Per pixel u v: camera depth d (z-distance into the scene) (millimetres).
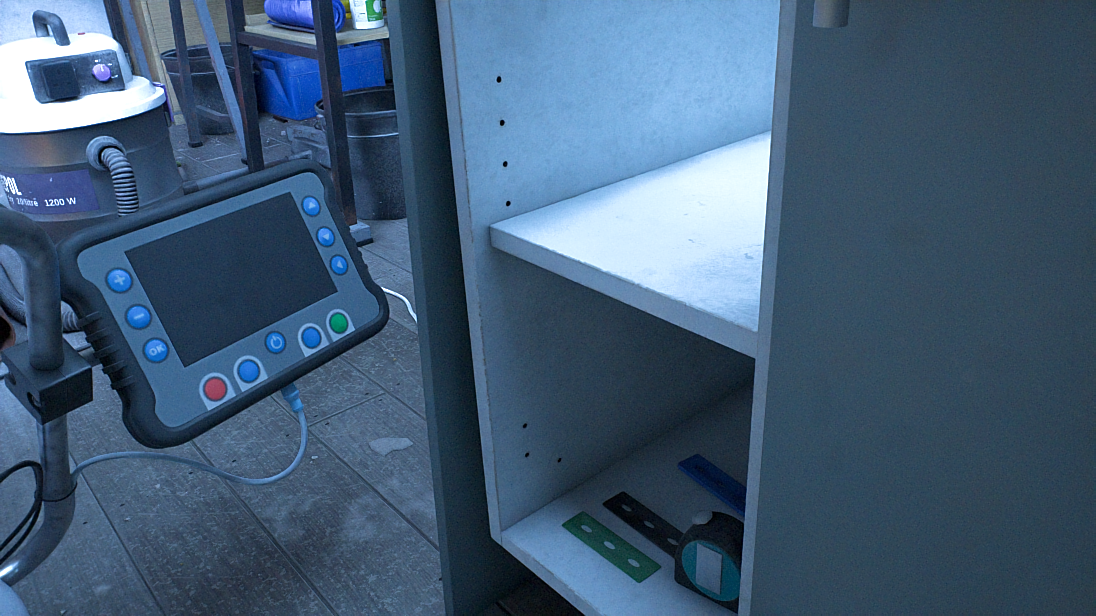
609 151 711
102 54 1599
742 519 769
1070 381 312
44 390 666
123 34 3127
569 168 686
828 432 409
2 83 1584
